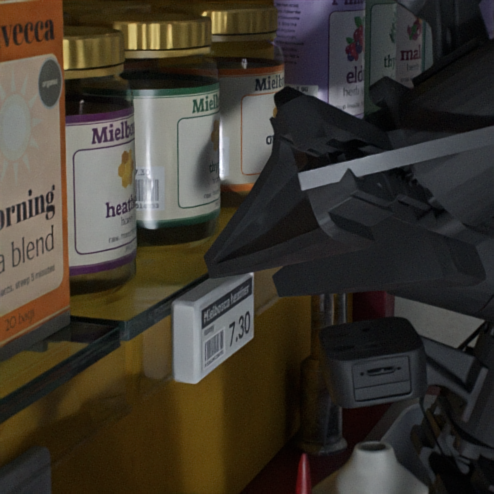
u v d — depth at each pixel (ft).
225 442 3.974
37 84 1.583
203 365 1.825
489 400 2.211
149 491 3.478
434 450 2.348
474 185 1.635
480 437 2.220
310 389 4.407
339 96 2.835
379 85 1.695
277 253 1.688
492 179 1.628
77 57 1.747
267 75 2.342
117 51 1.800
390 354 2.152
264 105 2.347
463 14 1.749
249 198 1.743
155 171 2.043
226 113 2.318
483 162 1.617
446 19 1.734
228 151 2.330
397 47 3.318
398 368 2.174
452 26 1.745
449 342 5.292
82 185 1.766
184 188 2.066
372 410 4.832
